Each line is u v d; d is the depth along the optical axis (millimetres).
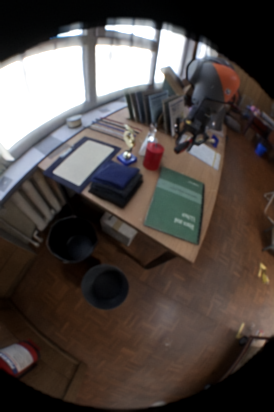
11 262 819
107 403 461
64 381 401
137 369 711
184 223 487
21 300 915
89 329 876
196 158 662
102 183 523
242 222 1330
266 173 1882
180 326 893
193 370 653
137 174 565
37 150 649
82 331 863
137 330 888
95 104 858
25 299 925
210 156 680
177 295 1014
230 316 886
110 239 1204
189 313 941
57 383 350
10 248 764
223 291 1008
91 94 755
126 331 883
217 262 1132
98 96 843
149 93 616
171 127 662
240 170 1749
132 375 678
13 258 826
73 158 610
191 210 512
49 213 1013
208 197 554
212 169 637
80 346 799
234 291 997
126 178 519
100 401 475
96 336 852
